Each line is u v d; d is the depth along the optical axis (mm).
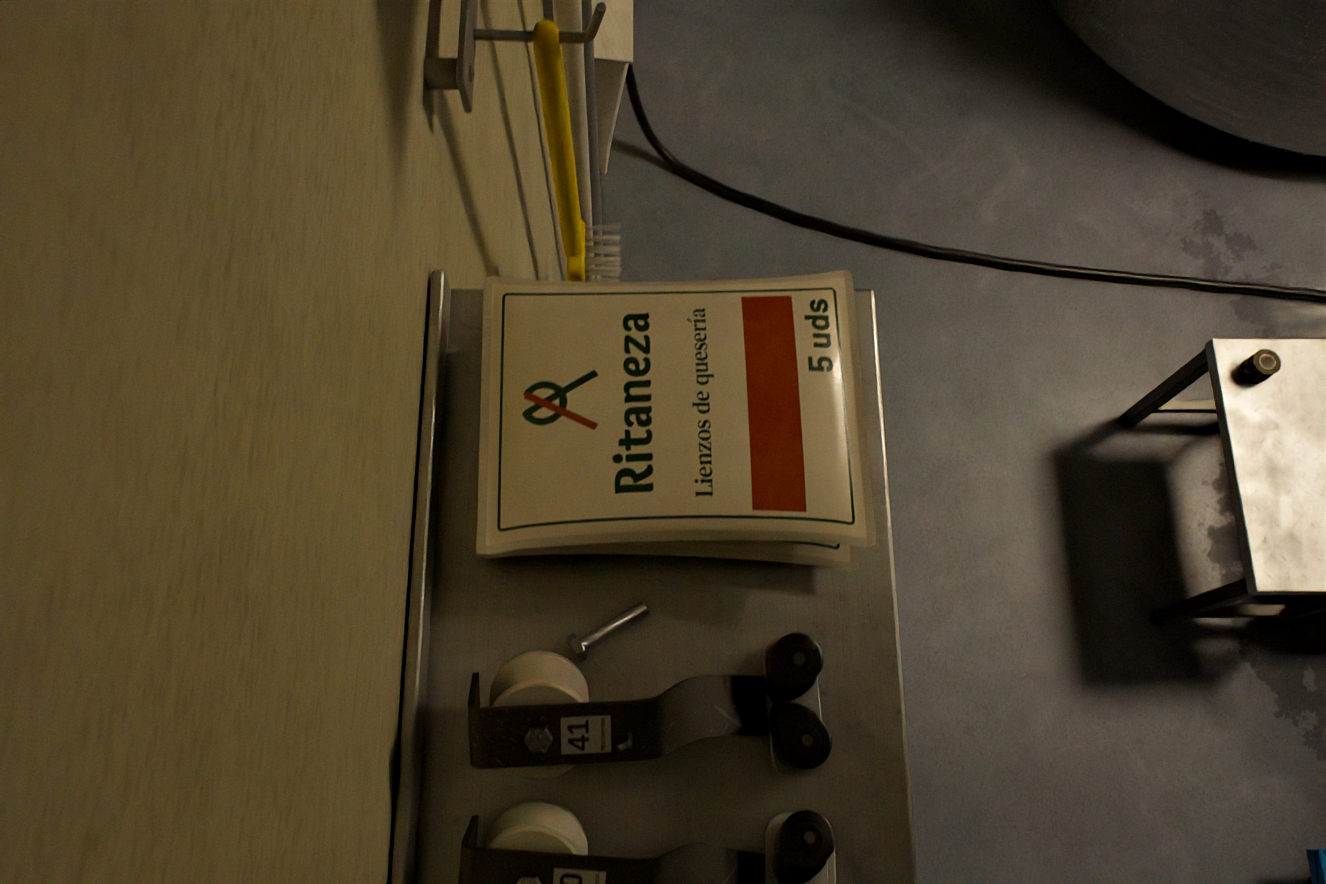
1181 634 2389
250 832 430
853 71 2845
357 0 592
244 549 423
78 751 298
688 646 735
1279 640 2385
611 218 2707
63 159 290
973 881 2230
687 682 676
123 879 324
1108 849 2250
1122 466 2509
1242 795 2284
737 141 2778
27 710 274
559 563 753
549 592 746
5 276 264
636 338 738
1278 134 2582
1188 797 2282
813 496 711
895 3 2913
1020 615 2401
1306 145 2590
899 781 708
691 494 706
